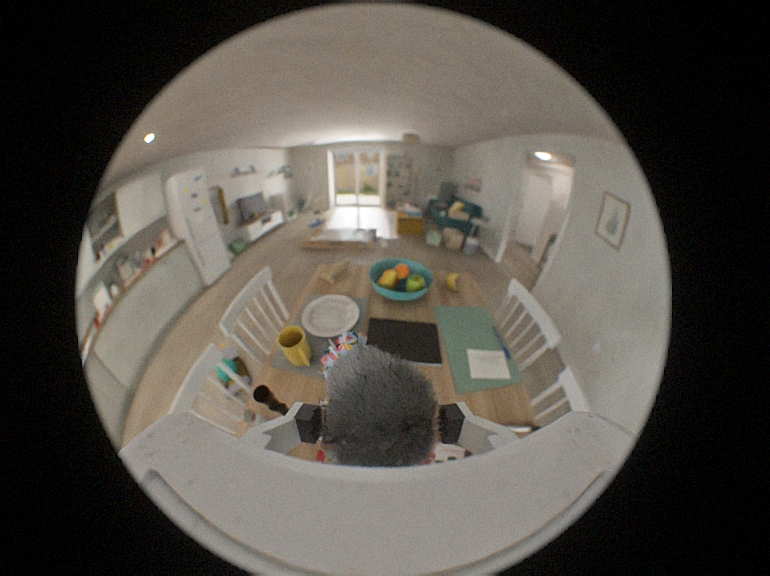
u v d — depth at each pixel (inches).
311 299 27.92
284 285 81.91
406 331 22.84
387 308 26.70
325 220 173.47
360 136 139.54
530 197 120.51
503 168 80.16
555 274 53.51
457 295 29.36
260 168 127.12
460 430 2.73
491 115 44.01
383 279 27.03
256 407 14.31
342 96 47.43
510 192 79.91
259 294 76.36
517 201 77.96
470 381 17.14
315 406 3.31
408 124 92.63
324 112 65.84
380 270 31.65
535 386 39.85
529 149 49.63
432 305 27.29
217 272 85.29
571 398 11.25
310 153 173.57
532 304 24.17
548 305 58.24
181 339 50.47
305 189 206.88
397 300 28.15
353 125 99.17
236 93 19.52
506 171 77.99
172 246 50.00
